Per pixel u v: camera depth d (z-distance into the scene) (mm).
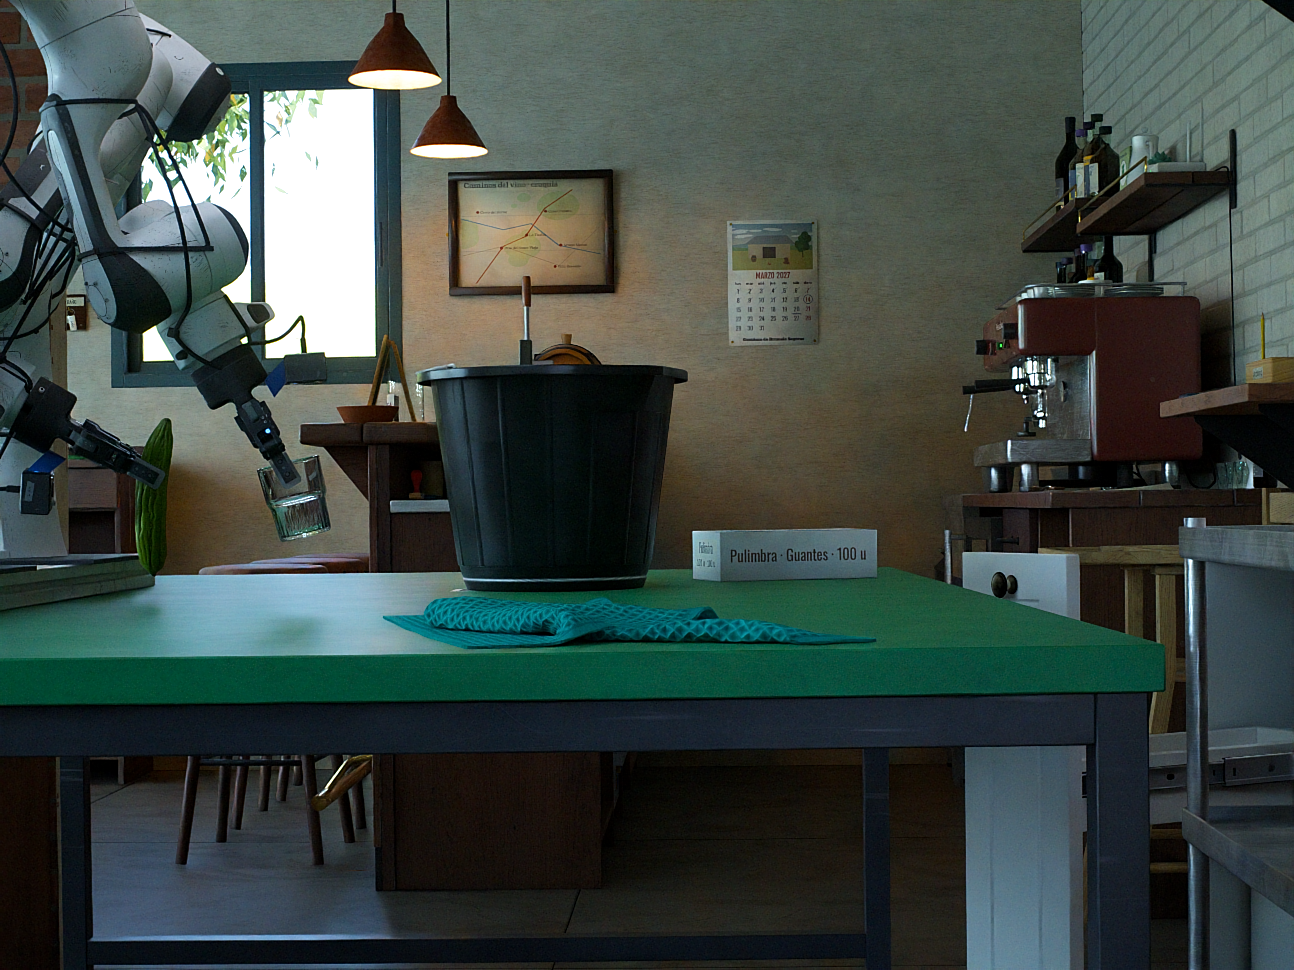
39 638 1694
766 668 1466
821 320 7033
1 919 3636
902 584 2568
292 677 1468
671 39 7056
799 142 7040
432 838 4821
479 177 7047
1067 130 6621
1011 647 1466
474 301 7069
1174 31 5606
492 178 7045
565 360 6248
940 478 7017
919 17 7031
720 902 4633
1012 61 7021
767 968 3967
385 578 3020
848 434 7028
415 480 4928
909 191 7028
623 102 7060
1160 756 2760
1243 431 4207
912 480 7020
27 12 2155
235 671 1468
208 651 1519
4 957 3647
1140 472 6061
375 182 7095
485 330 7065
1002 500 5090
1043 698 1475
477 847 4818
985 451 5413
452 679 1467
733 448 7039
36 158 2285
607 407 2469
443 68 7077
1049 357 5062
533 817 4815
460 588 2623
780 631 1522
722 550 2728
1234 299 5022
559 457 2461
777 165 7041
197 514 7092
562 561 2477
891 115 7030
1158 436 4987
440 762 4822
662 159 7053
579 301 7058
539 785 4815
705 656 1466
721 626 1542
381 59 5272
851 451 7027
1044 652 1465
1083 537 4374
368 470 4823
